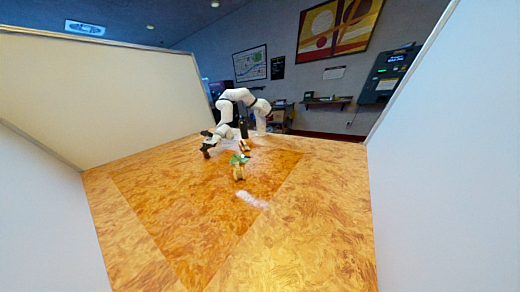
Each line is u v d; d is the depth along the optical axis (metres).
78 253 0.322
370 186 0.513
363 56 1.752
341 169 0.635
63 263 0.274
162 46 3.466
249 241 0.375
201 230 0.418
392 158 0.432
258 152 0.884
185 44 3.207
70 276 0.263
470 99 0.239
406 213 0.276
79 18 2.021
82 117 0.798
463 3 0.396
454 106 0.268
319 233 0.377
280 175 0.636
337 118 2.391
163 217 0.477
